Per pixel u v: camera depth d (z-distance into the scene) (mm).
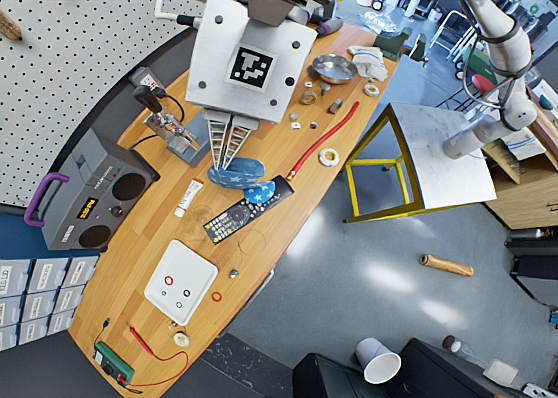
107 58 250
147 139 469
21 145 180
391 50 484
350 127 427
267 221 380
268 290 1143
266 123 446
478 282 954
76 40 170
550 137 331
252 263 359
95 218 308
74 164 264
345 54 514
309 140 424
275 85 124
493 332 761
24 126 171
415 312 985
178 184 419
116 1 172
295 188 394
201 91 118
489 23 106
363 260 1144
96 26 182
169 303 340
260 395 619
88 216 290
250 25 90
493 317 813
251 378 725
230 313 332
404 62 1666
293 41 101
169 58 399
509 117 220
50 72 166
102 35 205
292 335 1039
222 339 963
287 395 679
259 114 139
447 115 524
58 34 133
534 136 423
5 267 132
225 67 109
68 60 183
